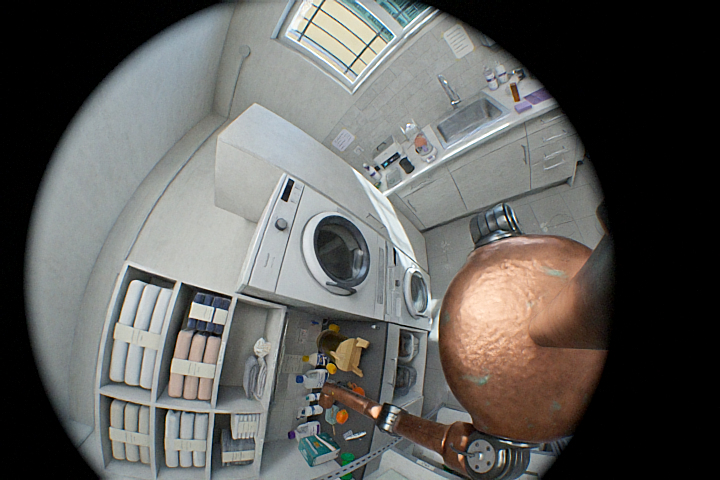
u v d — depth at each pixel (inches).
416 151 39.00
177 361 22.24
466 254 50.34
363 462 18.38
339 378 42.80
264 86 34.51
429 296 57.56
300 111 43.09
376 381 33.08
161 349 20.38
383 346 34.93
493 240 9.30
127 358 17.25
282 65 28.27
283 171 28.01
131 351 17.78
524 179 26.69
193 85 24.00
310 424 40.69
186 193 35.88
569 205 19.64
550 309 2.64
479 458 5.25
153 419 16.42
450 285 11.31
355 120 43.78
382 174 53.33
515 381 5.33
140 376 18.25
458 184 38.76
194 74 21.15
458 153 29.14
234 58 24.56
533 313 5.56
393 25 15.38
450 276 54.13
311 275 27.69
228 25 14.53
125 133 15.68
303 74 30.98
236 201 37.73
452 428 9.25
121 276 18.05
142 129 19.28
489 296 8.12
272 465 27.54
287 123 30.11
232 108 41.17
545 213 26.91
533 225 30.53
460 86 23.29
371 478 25.70
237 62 25.94
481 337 7.90
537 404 3.82
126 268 18.69
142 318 19.90
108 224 22.34
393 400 41.34
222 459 21.96
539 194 28.23
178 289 23.73
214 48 18.69
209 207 39.48
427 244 66.17
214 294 34.50
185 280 24.59
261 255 22.70
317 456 28.74
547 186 24.91
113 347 16.10
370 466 27.53
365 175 63.34
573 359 3.00
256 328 41.84
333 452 31.26
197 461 18.68
